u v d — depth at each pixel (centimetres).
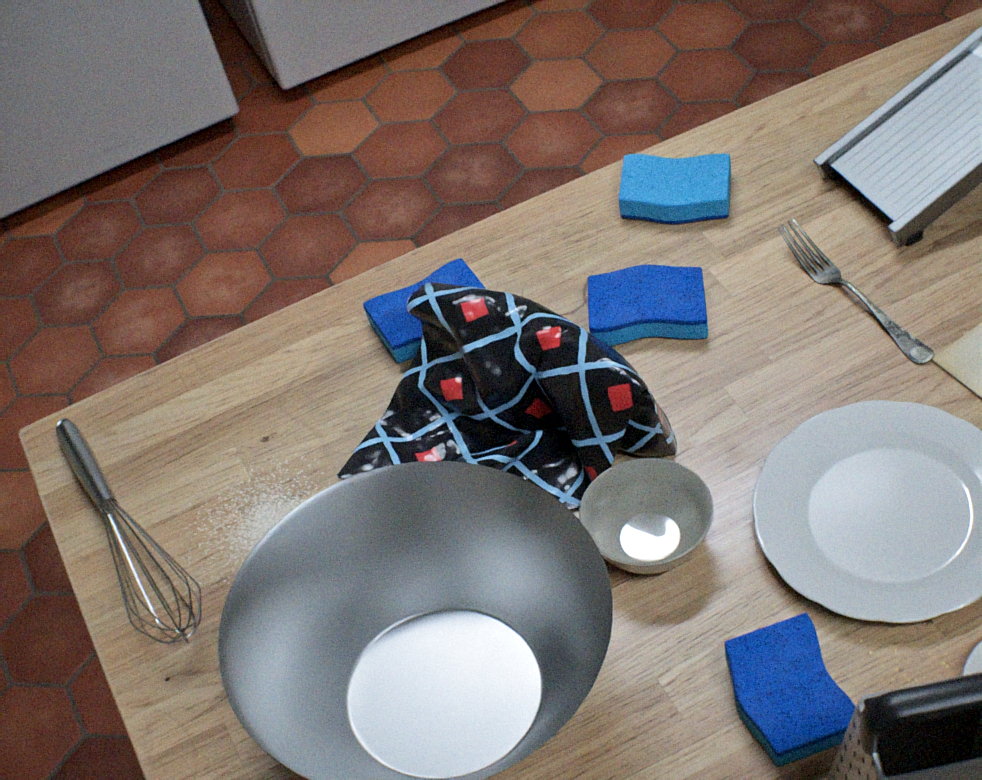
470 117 267.3
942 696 74.7
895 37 264.9
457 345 118.4
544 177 253.7
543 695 104.1
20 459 230.5
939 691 74.9
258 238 255.0
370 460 118.5
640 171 134.3
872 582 105.2
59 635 207.3
